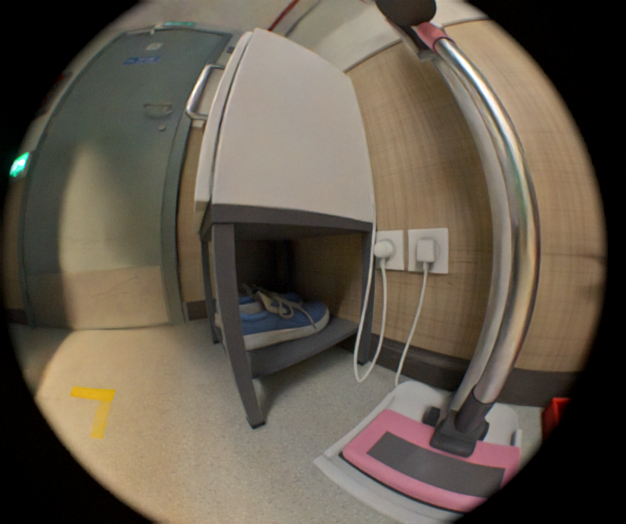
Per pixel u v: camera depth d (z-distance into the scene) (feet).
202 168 0.492
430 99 0.626
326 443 0.530
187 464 0.257
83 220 0.925
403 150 0.925
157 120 1.388
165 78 1.166
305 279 1.972
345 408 0.780
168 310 1.799
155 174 1.581
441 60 0.281
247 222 0.615
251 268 1.981
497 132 0.182
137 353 1.018
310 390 0.979
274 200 0.677
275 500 0.180
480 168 0.531
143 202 1.532
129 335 1.263
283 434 0.599
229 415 0.691
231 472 0.300
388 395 0.741
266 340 1.008
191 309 2.073
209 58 1.465
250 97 0.554
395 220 1.071
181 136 1.669
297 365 1.286
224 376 1.068
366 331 1.182
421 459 0.216
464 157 0.597
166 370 0.952
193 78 1.494
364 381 1.014
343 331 1.200
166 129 1.526
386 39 0.584
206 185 0.509
